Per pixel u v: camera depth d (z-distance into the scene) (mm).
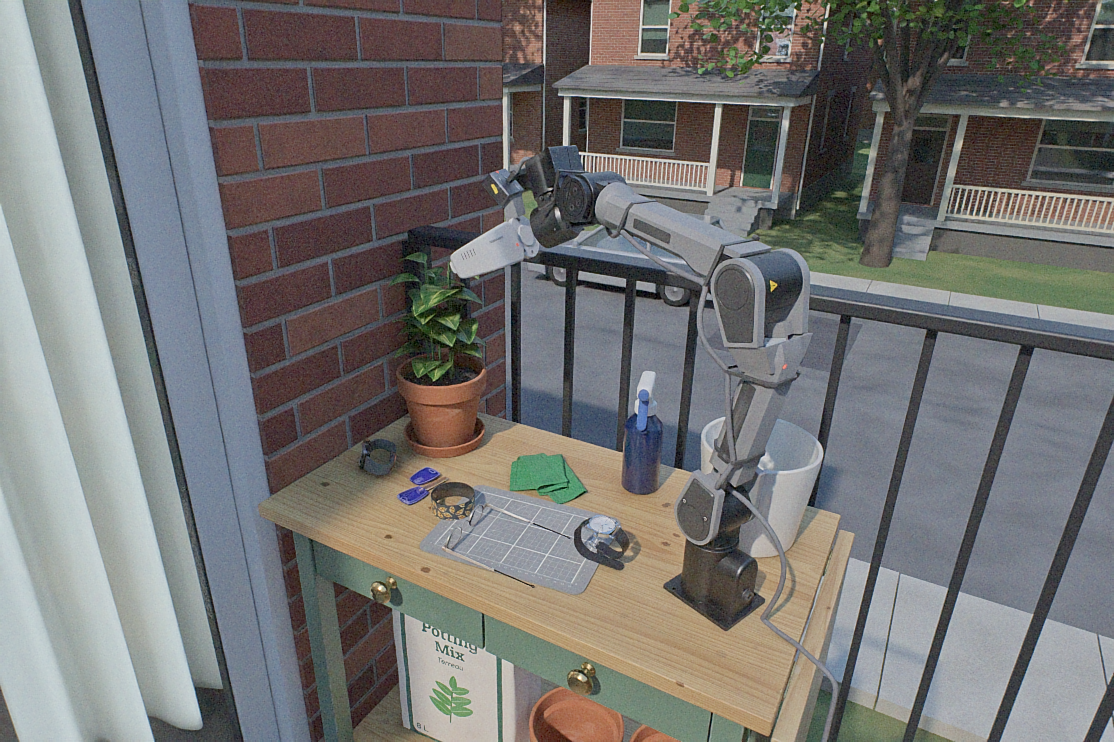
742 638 838
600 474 1161
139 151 944
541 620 859
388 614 1594
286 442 1215
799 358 730
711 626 855
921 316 942
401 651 1274
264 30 1015
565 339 1256
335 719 1240
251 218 1062
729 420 763
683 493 844
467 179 1511
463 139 1463
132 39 907
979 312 940
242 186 1038
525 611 872
